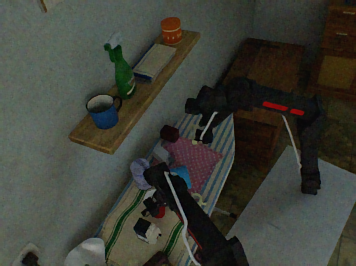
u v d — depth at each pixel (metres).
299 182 1.183
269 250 1.022
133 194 1.219
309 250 1.008
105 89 1.054
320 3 2.508
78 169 1.037
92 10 0.893
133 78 1.006
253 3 2.687
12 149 0.768
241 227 1.086
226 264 0.632
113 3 0.970
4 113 0.719
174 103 1.653
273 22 2.802
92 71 0.966
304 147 0.945
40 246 0.965
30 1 0.702
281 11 2.697
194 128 1.016
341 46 2.328
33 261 0.904
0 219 0.792
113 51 0.879
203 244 0.618
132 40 1.124
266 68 2.222
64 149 0.945
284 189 1.169
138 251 1.061
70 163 0.989
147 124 1.423
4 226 0.811
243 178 2.237
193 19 1.582
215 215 2.064
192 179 1.237
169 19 1.188
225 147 1.332
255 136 2.007
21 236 0.877
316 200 1.125
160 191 0.773
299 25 2.716
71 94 0.908
